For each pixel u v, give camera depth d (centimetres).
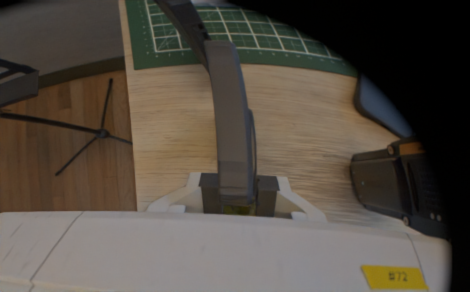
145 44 20.9
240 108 8.0
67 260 8.6
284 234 7.5
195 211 12.3
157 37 20.1
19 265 8.9
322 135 19.1
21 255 9.2
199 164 24.7
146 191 27.6
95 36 55.9
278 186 10.7
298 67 16.6
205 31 9.8
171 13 8.3
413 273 5.1
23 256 9.2
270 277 6.6
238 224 8.2
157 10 18.1
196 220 8.7
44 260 8.8
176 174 25.9
